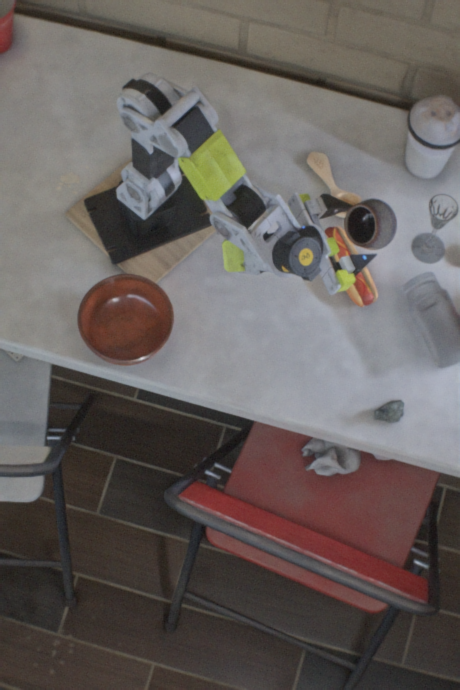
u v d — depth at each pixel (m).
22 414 2.263
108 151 2.146
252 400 1.984
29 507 2.666
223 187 1.780
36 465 1.881
